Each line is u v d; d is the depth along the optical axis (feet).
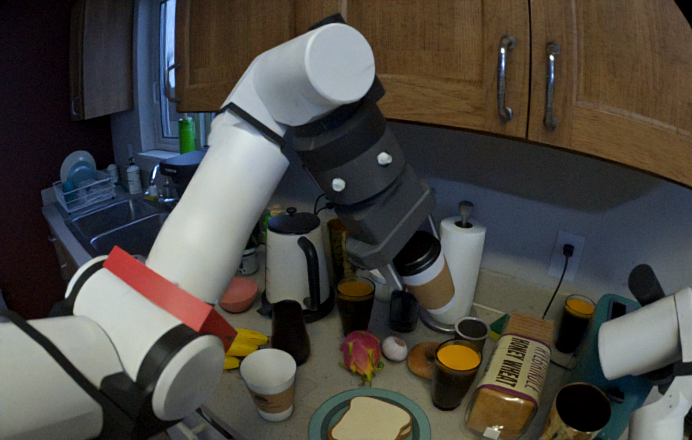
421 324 2.698
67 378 0.498
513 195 2.502
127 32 4.983
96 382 0.563
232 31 2.148
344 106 0.984
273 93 0.972
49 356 0.486
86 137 6.247
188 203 0.853
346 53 0.836
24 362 0.422
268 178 0.908
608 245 2.120
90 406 0.529
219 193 0.848
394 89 1.651
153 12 4.989
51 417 0.426
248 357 1.869
